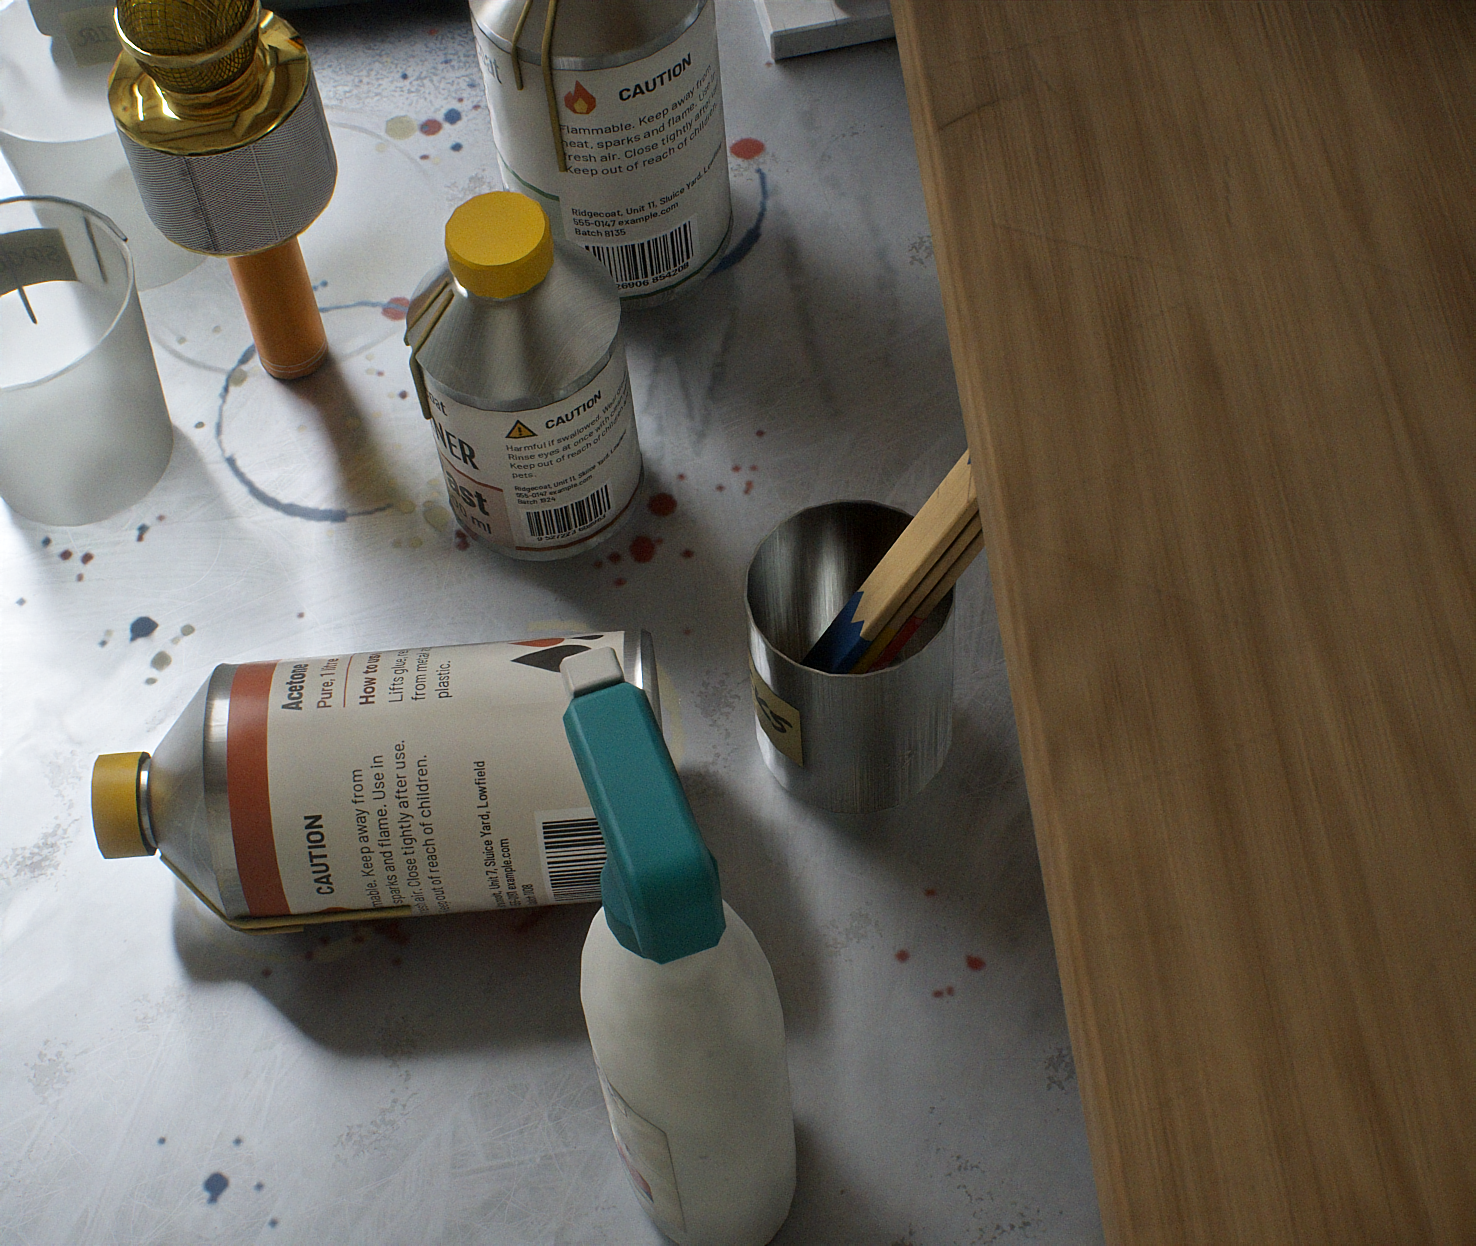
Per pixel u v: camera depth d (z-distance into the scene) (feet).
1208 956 1.219
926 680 2.997
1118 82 1.515
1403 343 1.405
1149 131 1.494
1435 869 1.238
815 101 3.834
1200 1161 1.167
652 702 2.958
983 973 3.084
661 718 3.207
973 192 1.475
